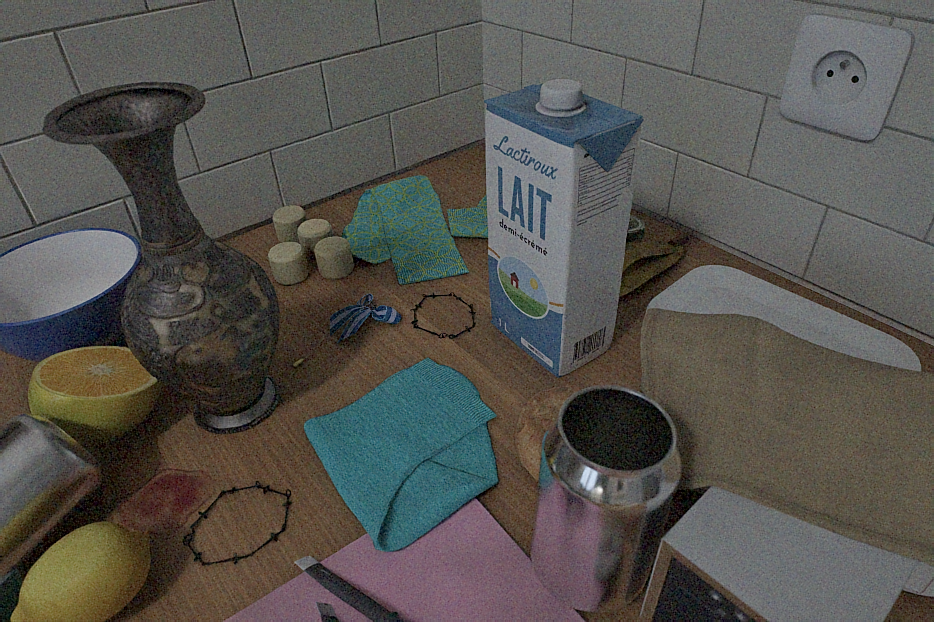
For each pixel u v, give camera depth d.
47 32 0.484
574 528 0.288
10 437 0.352
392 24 0.672
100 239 0.538
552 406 0.419
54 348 0.457
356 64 0.667
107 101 0.347
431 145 0.784
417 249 0.622
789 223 0.547
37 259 0.527
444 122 0.780
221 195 0.638
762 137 0.533
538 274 0.439
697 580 0.273
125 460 0.428
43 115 0.507
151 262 0.369
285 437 0.440
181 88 0.350
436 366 0.485
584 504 0.276
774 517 0.282
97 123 0.339
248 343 0.393
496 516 0.383
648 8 0.566
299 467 0.418
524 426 0.406
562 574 0.313
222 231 0.657
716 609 0.272
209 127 0.598
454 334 0.521
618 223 0.419
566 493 0.280
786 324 0.504
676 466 0.282
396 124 0.736
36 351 0.456
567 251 0.403
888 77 0.432
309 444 0.434
